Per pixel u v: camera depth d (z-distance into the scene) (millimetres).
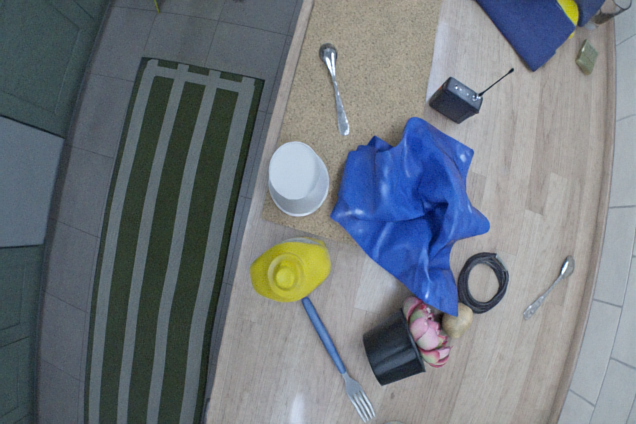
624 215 453
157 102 1435
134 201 1428
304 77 520
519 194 520
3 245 1066
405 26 521
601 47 526
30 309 1283
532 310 512
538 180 521
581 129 522
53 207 1432
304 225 516
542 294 517
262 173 521
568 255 518
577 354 493
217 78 1437
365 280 518
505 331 516
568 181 521
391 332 450
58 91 1231
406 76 520
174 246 1424
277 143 522
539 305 512
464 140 522
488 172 521
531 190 520
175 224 1425
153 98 1435
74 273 1426
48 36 1075
